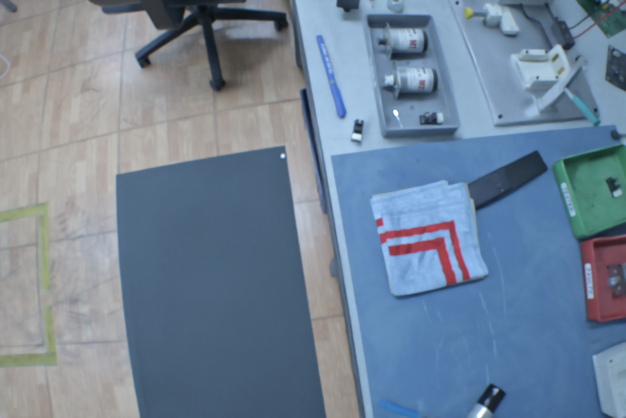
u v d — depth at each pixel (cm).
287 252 128.5
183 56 145.3
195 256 127.9
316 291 125.9
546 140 52.0
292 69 143.5
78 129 138.8
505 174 48.7
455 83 54.0
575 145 51.9
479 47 54.4
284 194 132.6
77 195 132.8
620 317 43.4
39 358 119.1
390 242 47.1
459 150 51.5
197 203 131.9
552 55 52.1
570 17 57.8
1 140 138.3
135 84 142.7
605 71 55.4
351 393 118.7
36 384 117.1
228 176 134.0
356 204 49.8
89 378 118.3
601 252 47.9
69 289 125.2
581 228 46.5
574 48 56.3
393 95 53.0
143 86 142.5
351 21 56.3
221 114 139.4
